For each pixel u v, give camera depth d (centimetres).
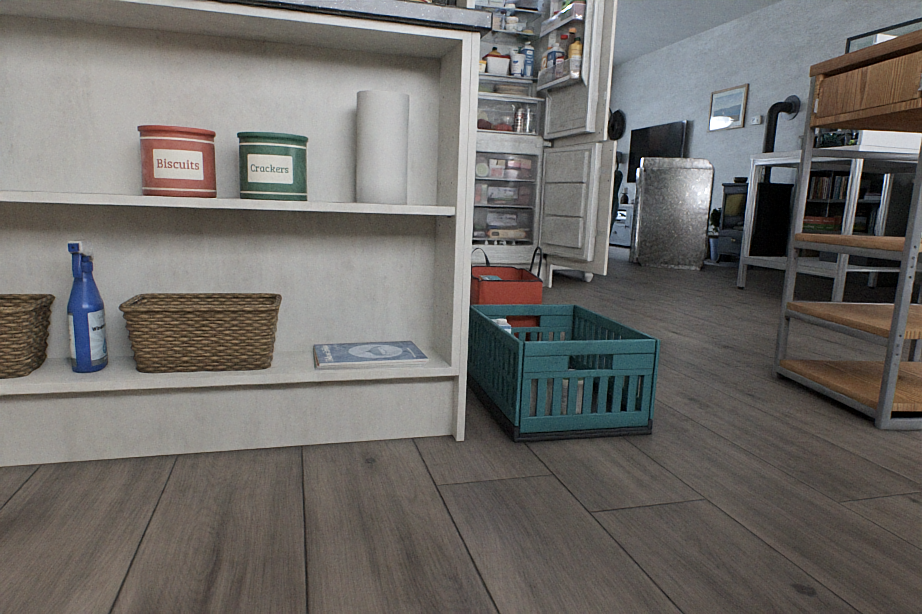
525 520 104.3
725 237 601.0
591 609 82.0
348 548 94.0
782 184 560.4
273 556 91.2
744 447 140.2
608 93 317.0
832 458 135.9
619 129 864.8
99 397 119.0
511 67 382.1
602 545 97.6
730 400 174.4
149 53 123.9
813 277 518.0
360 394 133.2
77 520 98.9
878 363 198.2
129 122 125.2
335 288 142.7
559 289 386.0
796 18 570.9
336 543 95.2
